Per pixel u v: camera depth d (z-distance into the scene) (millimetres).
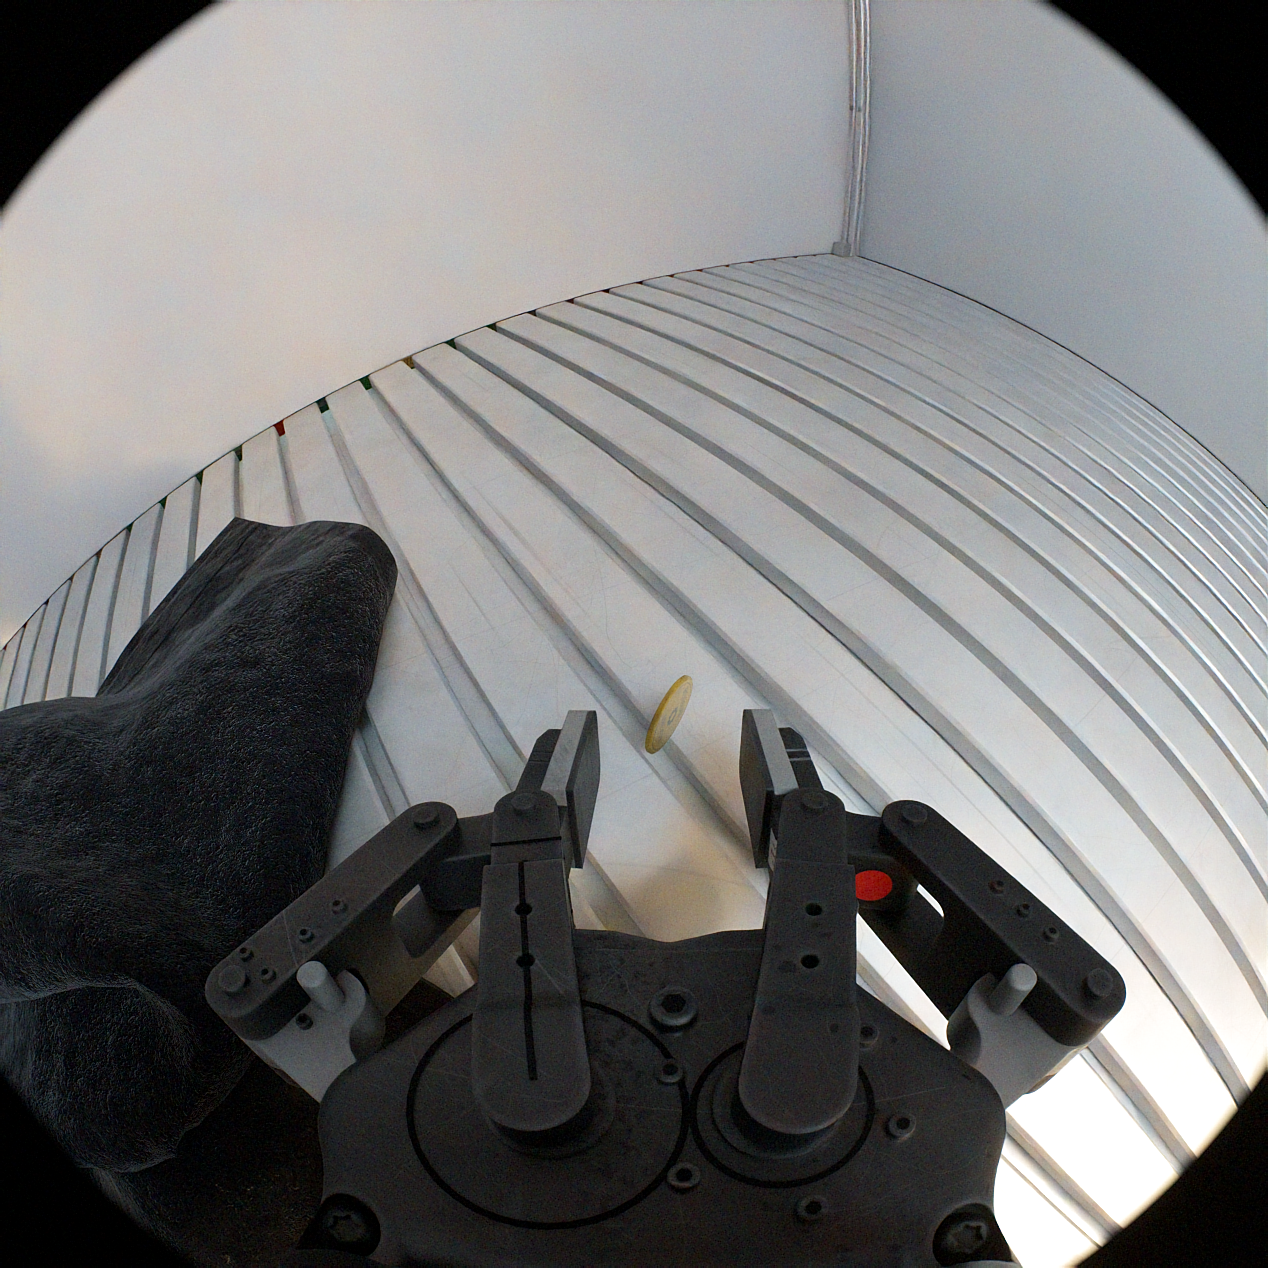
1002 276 396
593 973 61
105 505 262
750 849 147
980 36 174
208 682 142
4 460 166
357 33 140
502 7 170
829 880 67
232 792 123
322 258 269
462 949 133
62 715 108
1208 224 137
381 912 72
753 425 262
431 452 270
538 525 223
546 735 129
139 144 106
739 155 376
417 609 216
